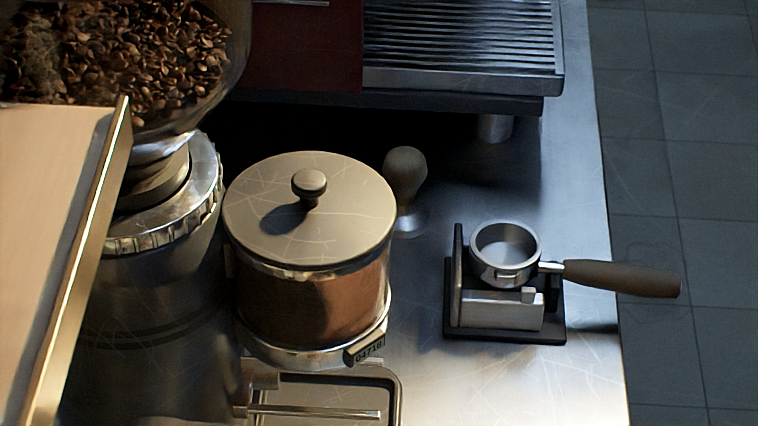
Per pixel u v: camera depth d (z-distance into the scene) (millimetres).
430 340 1350
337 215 998
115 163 734
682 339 2598
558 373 1325
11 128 746
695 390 2507
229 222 991
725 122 3085
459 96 1501
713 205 2879
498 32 1537
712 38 3322
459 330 1353
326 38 1444
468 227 1471
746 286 2707
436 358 1334
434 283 1408
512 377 1319
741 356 2571
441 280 1412
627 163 2969
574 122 1609
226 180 1513
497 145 1573
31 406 597
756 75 3219
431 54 1501
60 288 649
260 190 1016
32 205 702
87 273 683
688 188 2916
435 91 1506
